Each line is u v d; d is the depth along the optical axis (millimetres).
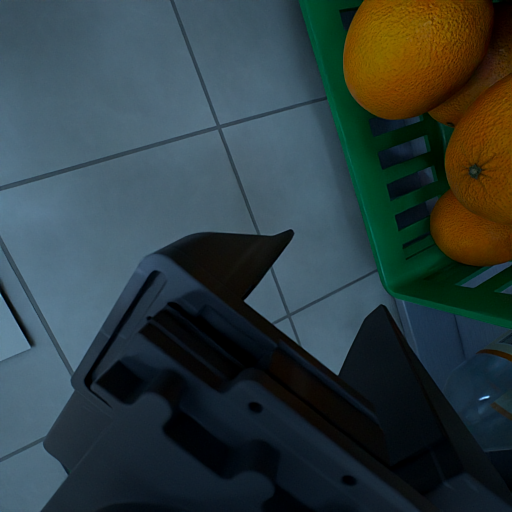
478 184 127
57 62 218
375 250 258
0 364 218
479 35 132
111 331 62
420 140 297
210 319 58
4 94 209
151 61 239
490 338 313
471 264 227
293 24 277
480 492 62
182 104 249
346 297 314
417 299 233
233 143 265
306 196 292
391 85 150
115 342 66
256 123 271
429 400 80
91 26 224
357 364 117
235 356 59
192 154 254
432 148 269
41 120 217
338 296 311
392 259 263
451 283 234
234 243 77
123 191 238
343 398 57
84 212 230
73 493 55
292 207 288
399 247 265
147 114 241
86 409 84
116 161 235
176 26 244
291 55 278
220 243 72
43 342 226
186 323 54
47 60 216
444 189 278
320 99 291
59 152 222
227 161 265
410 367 92
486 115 118
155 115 243
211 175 261
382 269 261
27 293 221
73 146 225
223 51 258
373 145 247
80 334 234
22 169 215
